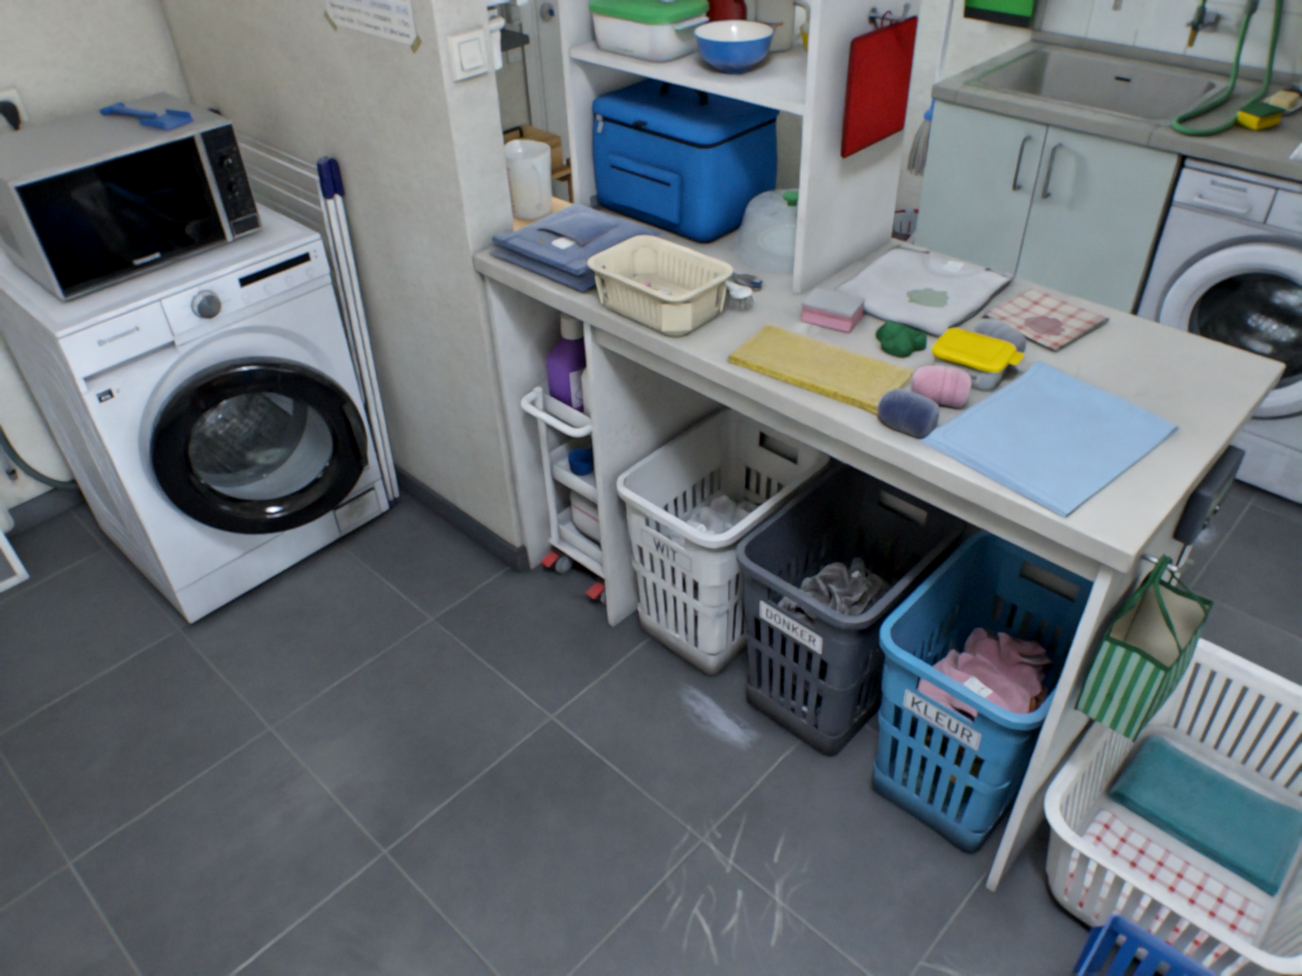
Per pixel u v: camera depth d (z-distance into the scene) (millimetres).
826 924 1802
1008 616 2063
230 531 2304
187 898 1877
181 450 2142
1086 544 1297
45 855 1957
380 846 1954
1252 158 2316
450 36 1754
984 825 1844
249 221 2193
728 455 2386
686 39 1846
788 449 2295
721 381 1653
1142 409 1474
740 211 2015
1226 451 1586
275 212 2336
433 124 1880
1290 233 2362
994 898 1830
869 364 1610
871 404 1516
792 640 1940
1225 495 1625
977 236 2941
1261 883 1775
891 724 1852
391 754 2126
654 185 1981
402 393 2559
